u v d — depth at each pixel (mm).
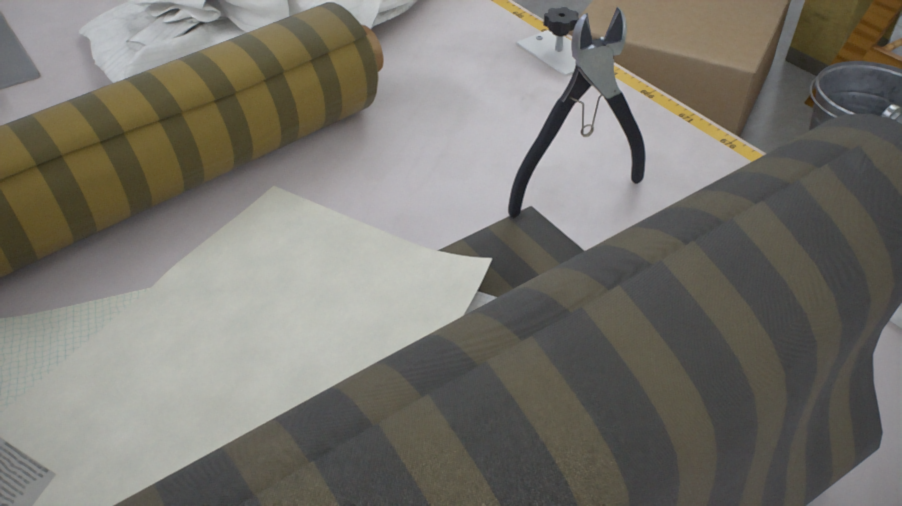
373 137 718
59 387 516
